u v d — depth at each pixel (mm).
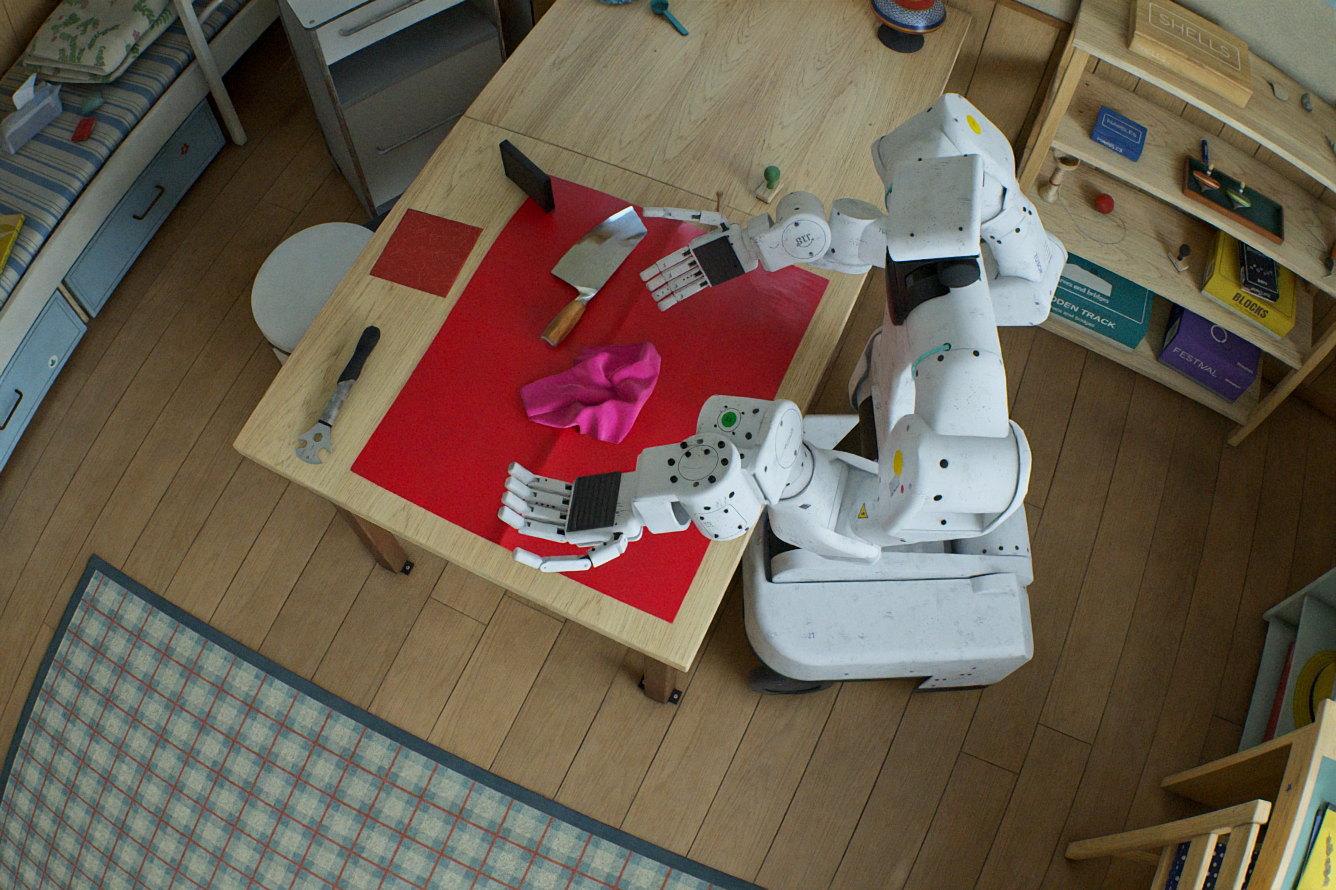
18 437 2390
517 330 1671
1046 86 2090
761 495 1084
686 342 1662
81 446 2421
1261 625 2197
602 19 1992
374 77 2129
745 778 2091
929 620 1846
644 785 2087
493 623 2235
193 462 2400
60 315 2398
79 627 2208
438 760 2102
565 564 1074
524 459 1578
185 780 2063
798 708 2153
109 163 2357
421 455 1581
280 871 1986
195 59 2511
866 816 2052
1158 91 1919
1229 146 1913
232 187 2768
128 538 2314
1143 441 2412
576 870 2005
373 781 2079
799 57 1943
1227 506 2334
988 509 1062
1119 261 2117
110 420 2452
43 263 2245
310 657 2198
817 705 2155
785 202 1506
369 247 1751
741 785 2085
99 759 2070
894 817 2049
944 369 1039
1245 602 2225
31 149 2360
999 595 1863
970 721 2133
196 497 2360
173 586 2264
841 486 1287
